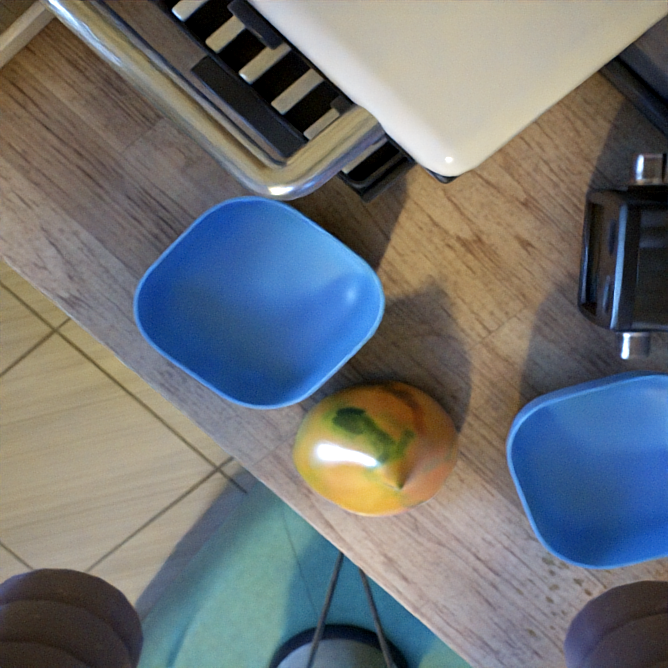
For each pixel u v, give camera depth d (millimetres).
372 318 526
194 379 571
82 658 82
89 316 566
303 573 1377
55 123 545
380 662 1337
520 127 264
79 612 86
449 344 561
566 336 557
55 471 1555
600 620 89
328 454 528
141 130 544
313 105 518
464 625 595
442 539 585
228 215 535
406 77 258
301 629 1394
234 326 558
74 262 560
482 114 259
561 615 591
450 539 585
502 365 562
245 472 1542
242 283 553
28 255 561
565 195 541
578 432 562
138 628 91
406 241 550
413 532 585
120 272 560
